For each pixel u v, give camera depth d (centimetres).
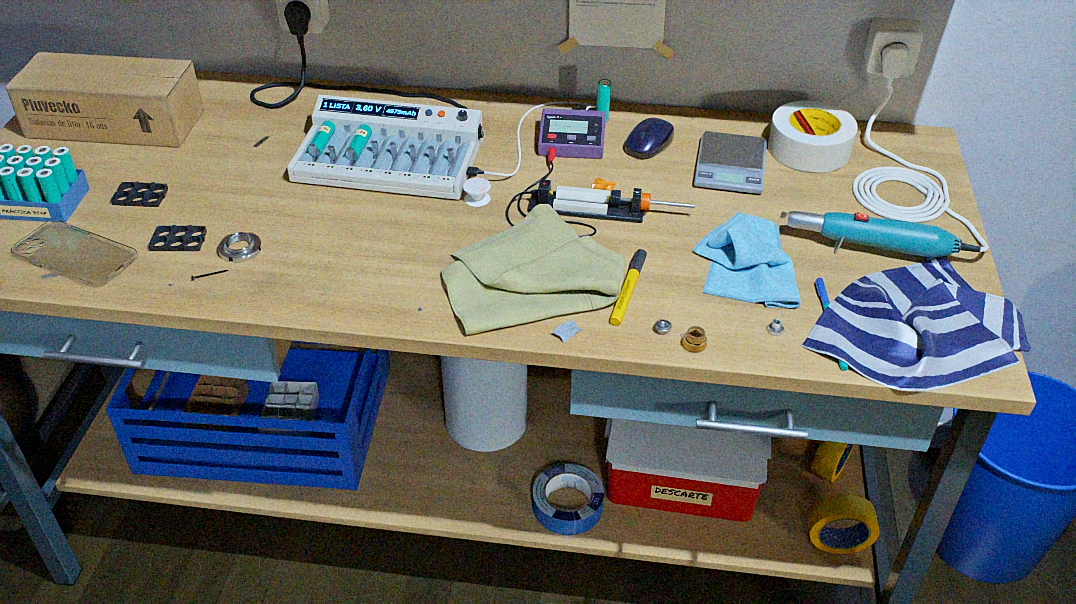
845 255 140.8
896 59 152.8
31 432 215.9
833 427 131.2
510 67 169.4
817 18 156.6
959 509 182.9
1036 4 150.6
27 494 171.1
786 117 157.5
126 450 175.8
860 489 178.5
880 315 129.5
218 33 172.6
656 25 160.2
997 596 188.1
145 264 138.6
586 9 160.1
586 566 192.3
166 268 138.0
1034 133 164.3
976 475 175.0
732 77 165.1
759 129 164.2
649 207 145.3
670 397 131.6
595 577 190.6
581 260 137.2
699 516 174.1
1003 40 154.9
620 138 162.1
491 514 174.2
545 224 141.5
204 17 171.0
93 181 152.7
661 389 130.8
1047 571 192.1
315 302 133.1
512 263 137.6
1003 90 160.2
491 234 143.8
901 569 151.9
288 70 175.6
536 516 173.2
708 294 134.7
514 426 182.9
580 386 132.5
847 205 149.3
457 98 170.8
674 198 150.3
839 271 138.3
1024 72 157.8
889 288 135.4
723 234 138.1
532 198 148.6
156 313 131.5
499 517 173.8
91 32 175.9
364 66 173.0
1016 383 123.0
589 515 169.5
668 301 133.6
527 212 147.6
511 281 133.0
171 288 135.0
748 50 161.6
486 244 140.4
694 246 142.1
